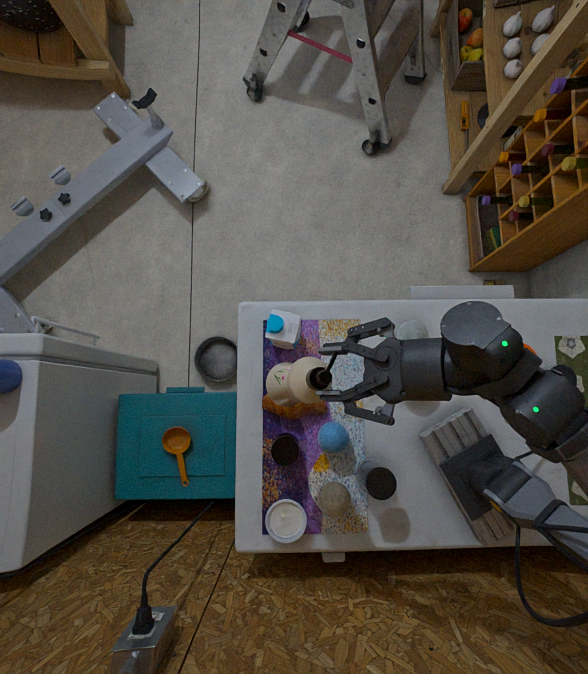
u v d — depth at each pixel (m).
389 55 1.658
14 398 0.904
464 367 0.430
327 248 1.839
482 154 1.566
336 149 1.908
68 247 1.825
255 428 0.891
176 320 1.783
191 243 1.834
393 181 1.889
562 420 0.381
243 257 1.828
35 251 1.639
